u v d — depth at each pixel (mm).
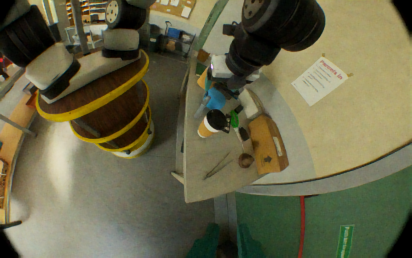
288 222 256
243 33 65
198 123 324
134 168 708
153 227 469
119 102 357
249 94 503
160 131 1050
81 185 281
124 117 345
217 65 141
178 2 930
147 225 456
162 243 388
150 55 1739
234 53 100
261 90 608
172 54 2233
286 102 414
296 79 335
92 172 424
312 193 166
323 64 157
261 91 608
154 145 935
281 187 333
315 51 173
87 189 309
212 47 843
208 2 993
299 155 304
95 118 254
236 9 411
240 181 282
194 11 1216
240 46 80
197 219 696
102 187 426
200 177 232
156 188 719
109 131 279
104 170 517
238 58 102
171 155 977
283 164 283
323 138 197
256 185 495
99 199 345
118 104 350
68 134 347
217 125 212
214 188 231
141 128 565
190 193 197
